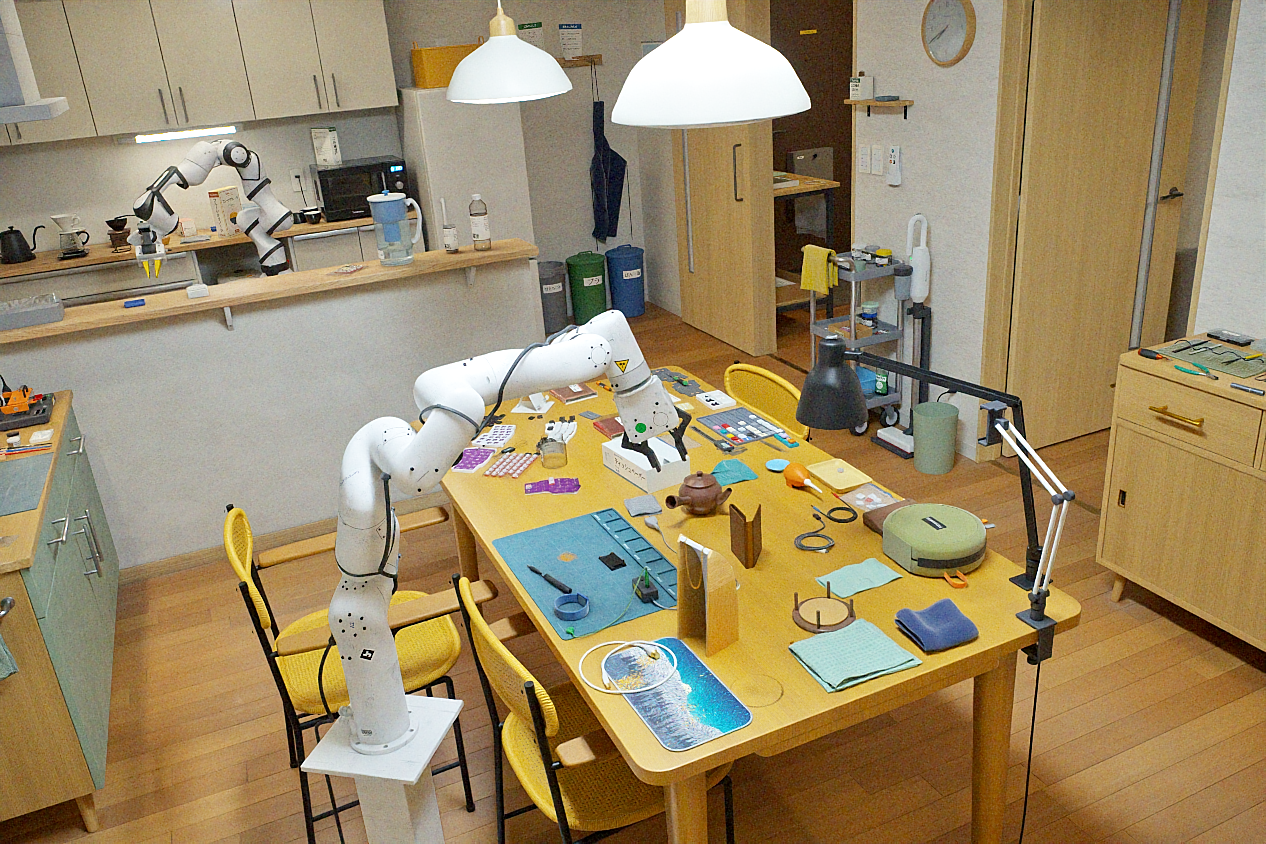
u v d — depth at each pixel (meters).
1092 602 3.084
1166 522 2.791
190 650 3.201
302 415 3.719
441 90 5.165
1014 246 3.770
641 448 1.860
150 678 3.072
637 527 2.229
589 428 2.797
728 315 5.669
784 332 5.897
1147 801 2.319
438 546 3.733
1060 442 4.189
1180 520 2.747
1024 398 3.999
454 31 5.717
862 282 4.522
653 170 6.263
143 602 3.506
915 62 3.896
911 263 3.979
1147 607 3.038
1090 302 3.984
